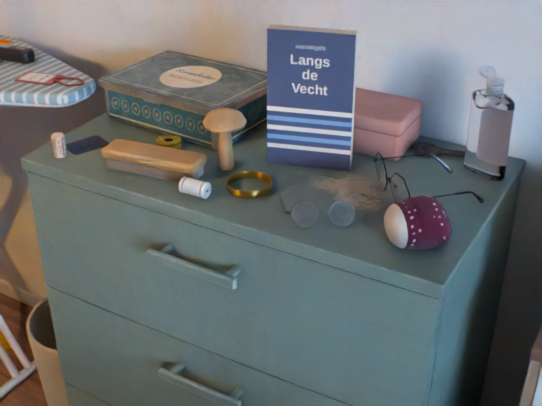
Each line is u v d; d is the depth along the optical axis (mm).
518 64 1269
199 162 1231
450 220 1139
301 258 1104
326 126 1247
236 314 1219
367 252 1065
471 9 1270
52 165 1295
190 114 1337
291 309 1155
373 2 1354
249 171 1248
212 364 1300
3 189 2127
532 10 1218
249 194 1190
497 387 1567
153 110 1384
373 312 1080
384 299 1061
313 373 1189
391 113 1306
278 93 1239
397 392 1120
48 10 1755
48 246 1394
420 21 1325
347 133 1245
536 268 1410
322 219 1142
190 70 1460
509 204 1295
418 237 1038
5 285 2313
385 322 1077
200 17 1552
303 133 1262
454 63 1326
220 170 1278
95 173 1269
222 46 1555
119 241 1287
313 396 1211
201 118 1327
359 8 1372
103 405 1527
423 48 1344
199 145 1361
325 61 1196
